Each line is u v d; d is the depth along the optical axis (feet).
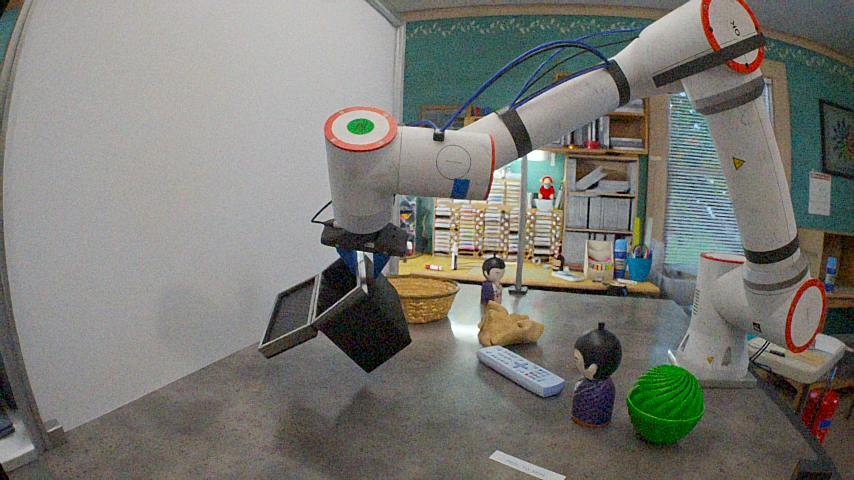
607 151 6.989
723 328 1.907
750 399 1.698
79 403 1.272
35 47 0.932
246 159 2.361
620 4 6.753
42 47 0.971
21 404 0.896
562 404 1.876
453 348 2.635
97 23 1.222
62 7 0.999
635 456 1.396
